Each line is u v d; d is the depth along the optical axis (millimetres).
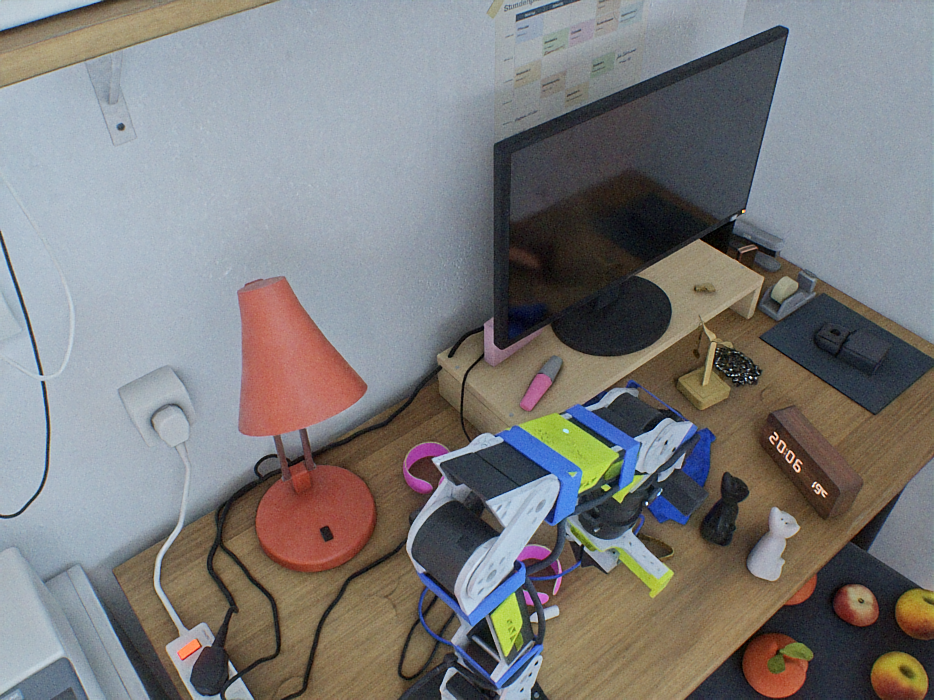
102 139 793
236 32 821
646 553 872
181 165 863
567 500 638
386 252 1130
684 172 1110
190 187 884
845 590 1242
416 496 1141
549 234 999
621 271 1150
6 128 730
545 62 1122
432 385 1293
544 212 969
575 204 998
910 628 1188
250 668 876
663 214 1136
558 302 1094
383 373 1270
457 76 1038
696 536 1082
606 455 678
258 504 1138
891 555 1645
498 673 764
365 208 1062
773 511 975
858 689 1165
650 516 1107
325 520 1084
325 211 1022
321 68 907
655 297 1282
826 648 1211
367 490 1123
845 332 1318
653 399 1259
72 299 866
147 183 849
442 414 1249
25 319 797
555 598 1024
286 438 1209
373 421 1242
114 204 838
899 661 1118
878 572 1300
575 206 1000
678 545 1073
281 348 772
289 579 1052
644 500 813
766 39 1059
